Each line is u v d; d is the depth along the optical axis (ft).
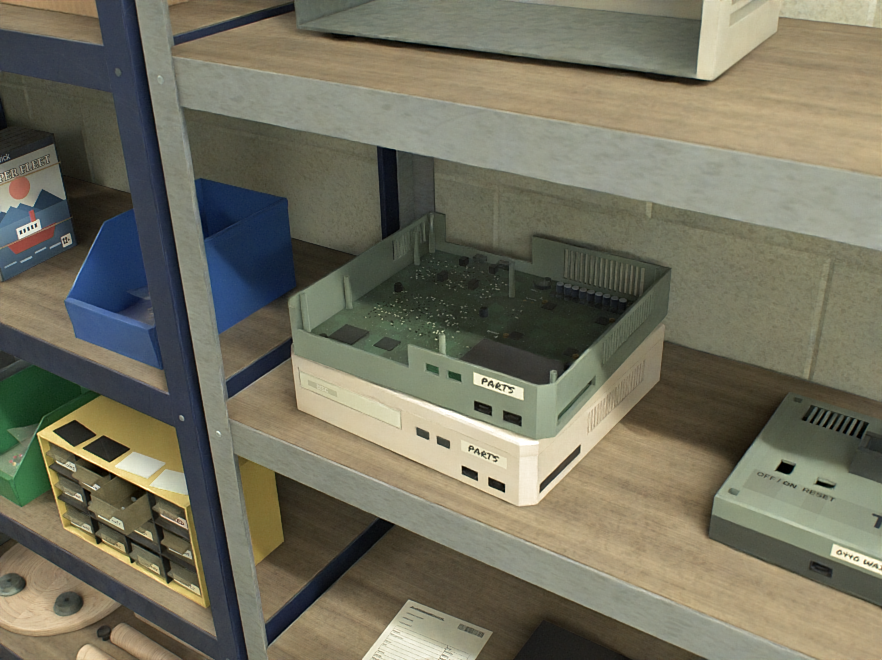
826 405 3.052
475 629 4.148
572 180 2.199
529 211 3.914
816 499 2.662
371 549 4.597
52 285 4.304
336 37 2.874
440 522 2.969
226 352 3.762
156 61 2.785
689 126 2.094
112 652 5.687
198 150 4.872
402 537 4.664
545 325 3.299
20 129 4.461
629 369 3.230
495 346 3.099
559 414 2.849
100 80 2.980
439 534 2.996
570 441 2.997
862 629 2.474
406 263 3.725
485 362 3.019
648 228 3.645
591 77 2.445
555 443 2.910
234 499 3.548
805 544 2.585
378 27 2.829
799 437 2.910
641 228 3.662
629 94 2.310
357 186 4.376
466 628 4.154
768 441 2.897
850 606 2.544
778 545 2.639
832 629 2.477
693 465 3.082
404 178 4.065
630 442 3.196
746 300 3.545
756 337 3.585
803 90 2.311
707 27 2.256
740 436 3.208
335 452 3.190
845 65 2.499
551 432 2.792
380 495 3.076
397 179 4.039
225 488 3.550
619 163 2.115
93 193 5.260
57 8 3.331
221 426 3.392
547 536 2.814
